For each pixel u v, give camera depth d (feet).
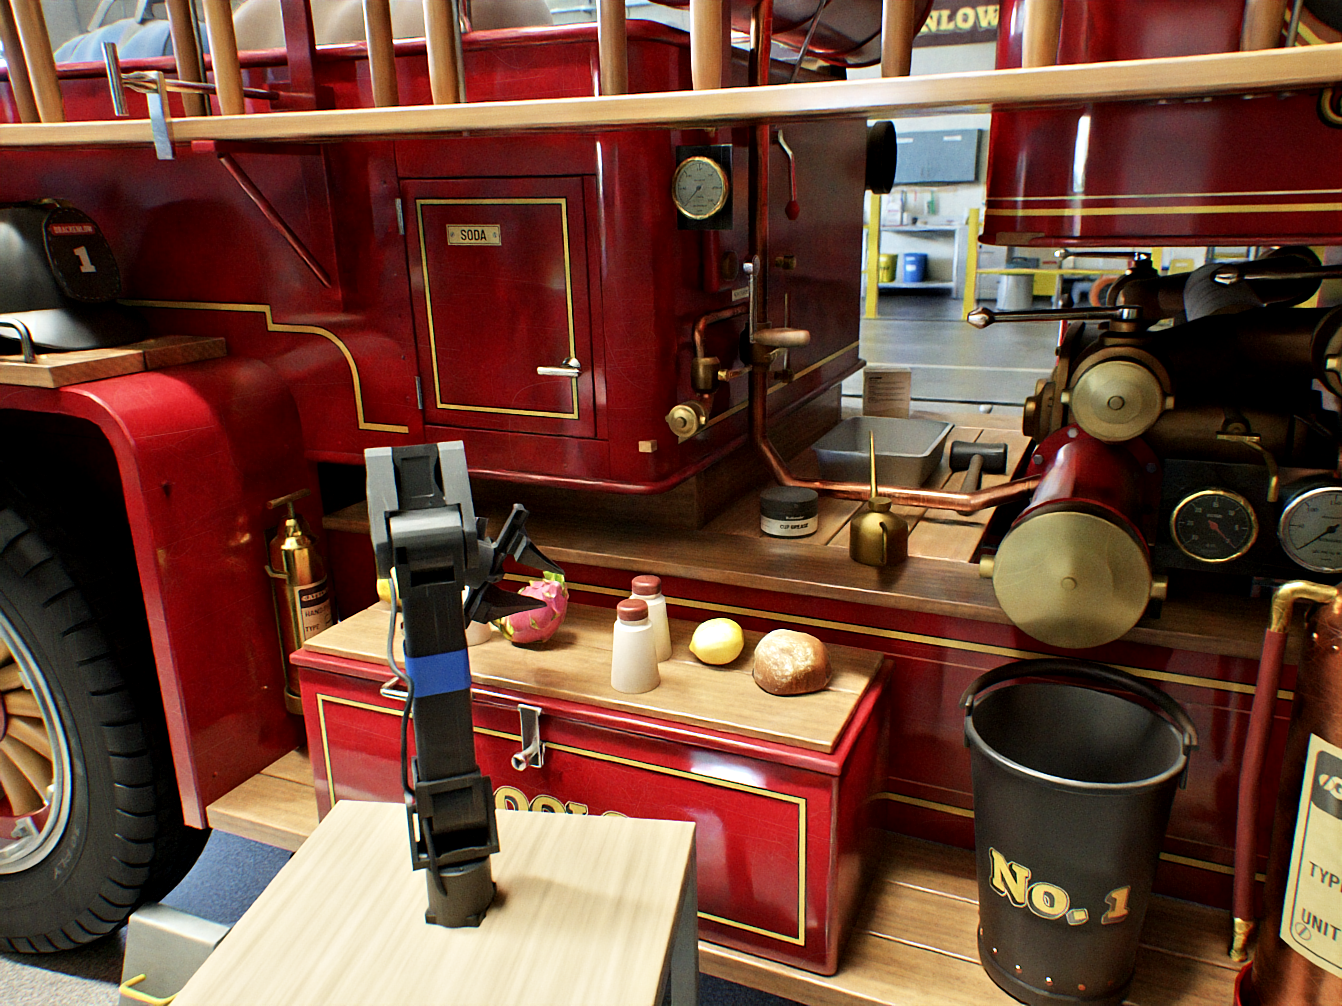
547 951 3.082
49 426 6.381
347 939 3.152
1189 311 5.214
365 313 5.188
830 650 4.495
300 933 3.183
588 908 3.258
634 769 4.094
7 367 4.788
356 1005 2.898
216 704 5.208
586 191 4.524
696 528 5.397
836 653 4.465
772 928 4.032
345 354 5.308
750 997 6.126
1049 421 5.455
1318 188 3.309
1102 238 3.574
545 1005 2.881
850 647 4.524
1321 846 3.216
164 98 4.280
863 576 4.690
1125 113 3.460
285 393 5.476
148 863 5.935
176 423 4.871
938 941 4.179
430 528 2.917
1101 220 3.574
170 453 4.820
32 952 6.559
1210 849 4.290
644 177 4.495
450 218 4.839
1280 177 3.340
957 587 4.544
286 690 5.540
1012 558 3.919
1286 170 3.329
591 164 4.480
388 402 5.287
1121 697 3.993
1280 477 3.863
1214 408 4.973
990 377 25.402
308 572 5.312
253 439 5.255
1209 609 4.273
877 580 4.639
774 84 5.696
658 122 3.555
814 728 3.853
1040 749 4.151
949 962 4.067
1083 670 4.094
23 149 5.157
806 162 6.345
